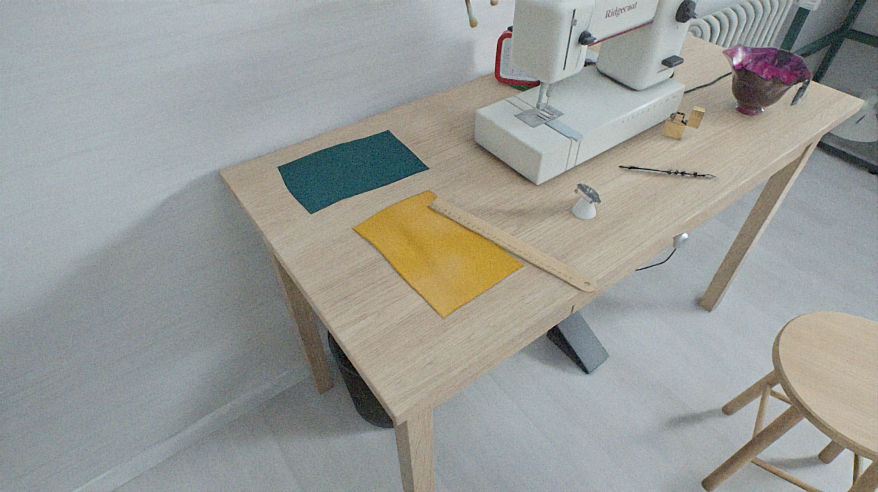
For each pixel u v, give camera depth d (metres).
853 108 1.124
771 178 1.312
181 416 1.270
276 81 0.925
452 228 0.832
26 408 0.995
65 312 0.931
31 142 0.751
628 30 0.882
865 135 2.265
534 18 0.790
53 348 0.957
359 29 0.967
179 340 1.129
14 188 0.771
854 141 2.274
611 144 0.984
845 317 1.088
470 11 0.605
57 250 0.860
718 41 1.632
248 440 1.341
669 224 0.846
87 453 1.153
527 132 0.904
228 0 0.802
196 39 0.806
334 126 1.057
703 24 1.551
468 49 1.162
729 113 1.102
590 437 1.356
